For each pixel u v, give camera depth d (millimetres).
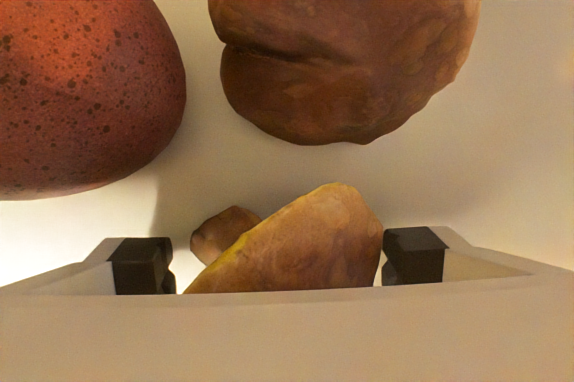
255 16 81
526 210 129
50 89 63
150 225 117
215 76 114
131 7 72
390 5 75
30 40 60
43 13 61
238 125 117
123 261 88
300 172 120
